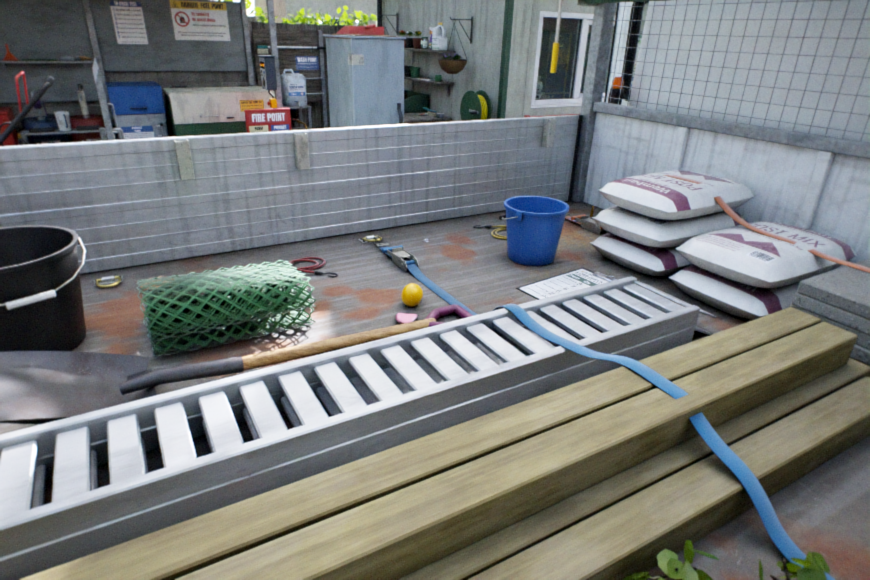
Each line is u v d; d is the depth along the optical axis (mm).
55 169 1606
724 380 1029
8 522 750
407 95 7033
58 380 1120
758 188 1935
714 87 2204
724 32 2128
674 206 1698
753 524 913
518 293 1708
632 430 890
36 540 773
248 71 6730
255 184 1908
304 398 1040
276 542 678
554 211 1970
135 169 1708
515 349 1224
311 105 7378
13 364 1103
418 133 2142
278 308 1395
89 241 1721
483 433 874
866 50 1750
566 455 833
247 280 1437
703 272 1665
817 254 1547
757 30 2022
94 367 1187
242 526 698
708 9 2165
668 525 812
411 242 2098
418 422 1061
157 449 1036
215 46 6487
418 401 1040
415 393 1044
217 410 1000
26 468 858
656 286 1785
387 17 7187
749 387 1028
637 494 866
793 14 1734
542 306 1420
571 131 2526
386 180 2151
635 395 992
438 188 2286
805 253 1549
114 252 1769
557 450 842
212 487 887
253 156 1869
